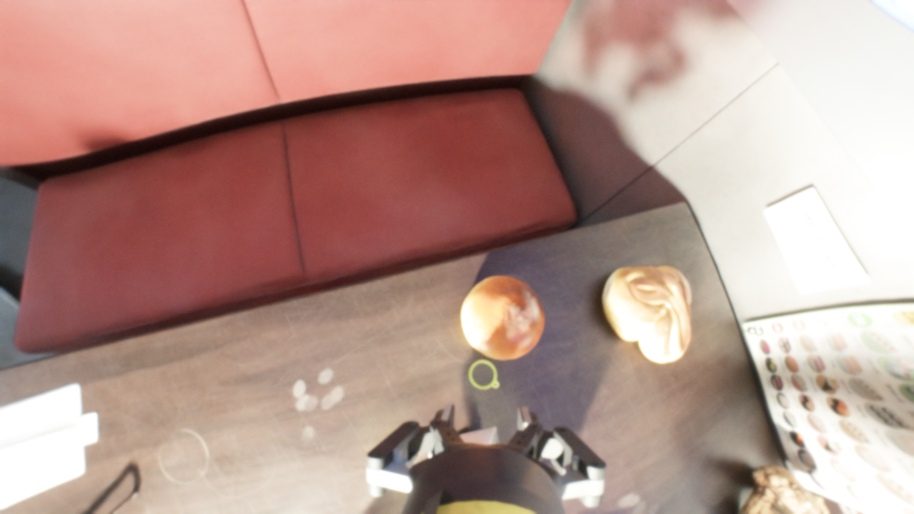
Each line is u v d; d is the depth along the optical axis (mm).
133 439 295
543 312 387
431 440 218
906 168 259
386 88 816
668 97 519
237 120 742
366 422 350
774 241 399
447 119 842
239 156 719
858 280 300
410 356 381
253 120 763
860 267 297
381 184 752
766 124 370
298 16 501
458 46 679
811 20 289
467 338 398
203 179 687
